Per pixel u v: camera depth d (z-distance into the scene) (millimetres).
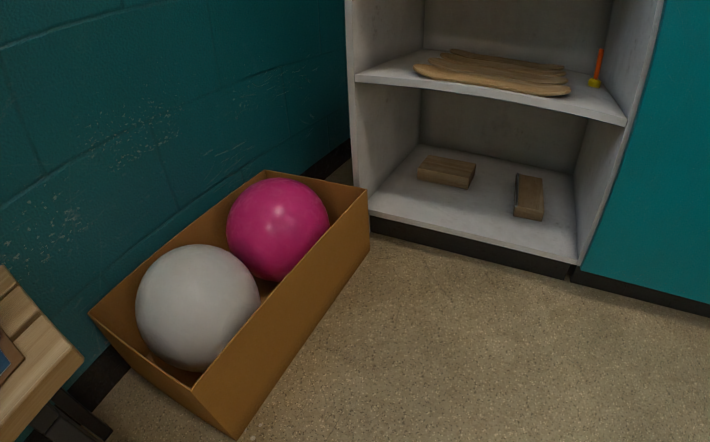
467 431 590
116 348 569
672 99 494
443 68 748
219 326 542
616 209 662
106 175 519
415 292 866
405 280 898
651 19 455
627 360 696
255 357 569
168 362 538
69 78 393
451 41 1027
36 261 413
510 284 891
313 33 982
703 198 565
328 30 1048
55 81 372
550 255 814
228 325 555
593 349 726
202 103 692
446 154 1225
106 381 578
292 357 697
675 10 406
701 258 635
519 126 1120
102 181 514
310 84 1057
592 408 612
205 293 533
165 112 607
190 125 680
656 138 547
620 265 733
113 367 595
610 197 654
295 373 678
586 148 962
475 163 1175
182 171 696
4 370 204
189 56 614
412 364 705
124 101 510
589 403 621
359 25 674
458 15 967
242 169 884
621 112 598
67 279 477
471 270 931
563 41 901
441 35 1026
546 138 1108
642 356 701
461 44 1023
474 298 853
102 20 407
